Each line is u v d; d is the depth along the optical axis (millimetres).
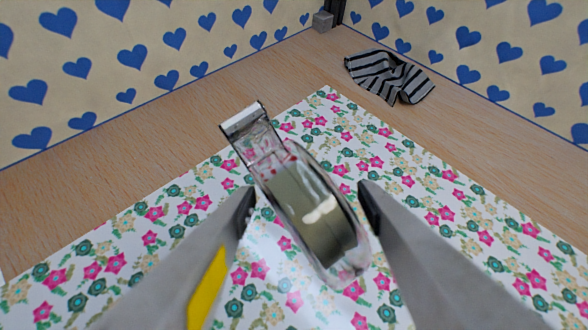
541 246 386
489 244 384
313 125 505
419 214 407
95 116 468
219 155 454
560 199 438
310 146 475
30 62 365
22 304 314
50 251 352
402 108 549
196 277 63
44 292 322
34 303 315
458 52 569
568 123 500
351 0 681
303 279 345
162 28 457
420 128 518
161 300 54
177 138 474
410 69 568
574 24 430
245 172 436
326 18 682
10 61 351
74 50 391
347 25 728
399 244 74
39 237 362
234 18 542
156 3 428
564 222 414
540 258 376
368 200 104
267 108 530
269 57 631
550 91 494
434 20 570
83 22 379
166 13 447
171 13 453
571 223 413
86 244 357
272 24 620
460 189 437
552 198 438
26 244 356
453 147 493
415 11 588
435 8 557
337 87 578
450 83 606
